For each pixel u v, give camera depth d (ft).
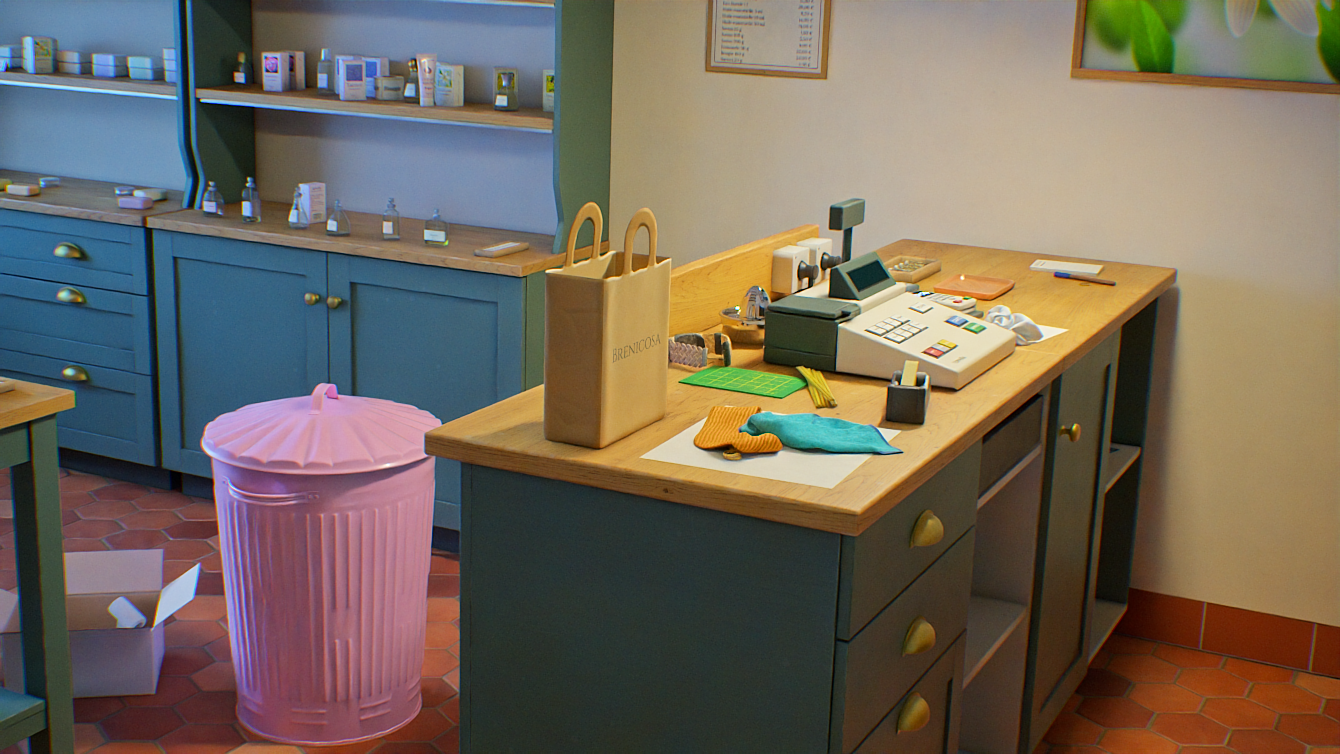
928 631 8.198
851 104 13.977
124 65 16.793
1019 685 10.710
